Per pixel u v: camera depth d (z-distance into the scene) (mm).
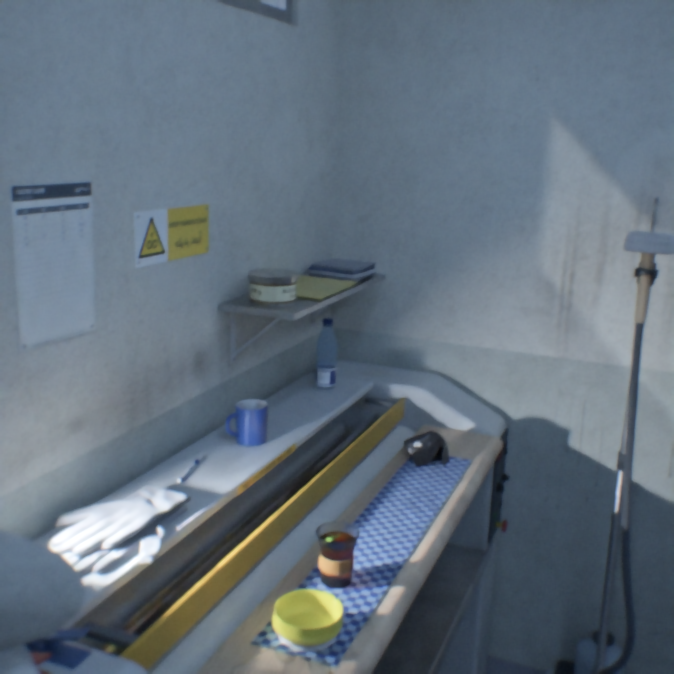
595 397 2561
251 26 2113
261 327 2365
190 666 1383
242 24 2070
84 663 1187
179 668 1371
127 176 1706
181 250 1920
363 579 1636
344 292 2343
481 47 2489
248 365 2317
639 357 2163
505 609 2815
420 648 2063
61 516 1563
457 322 2682
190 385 2036
